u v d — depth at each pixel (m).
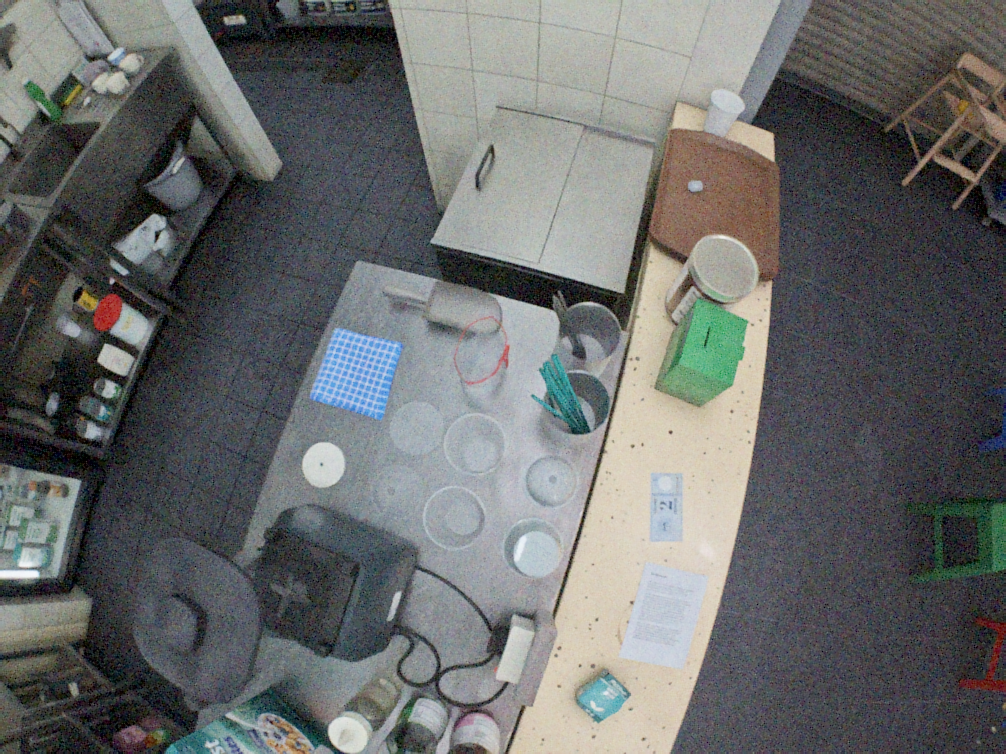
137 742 1.096
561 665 0.722
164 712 1.353
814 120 2.215
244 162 1.973
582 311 0.782
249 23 2.329
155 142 1.375
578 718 0.691
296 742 0.597
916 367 1.749
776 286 1.872
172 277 1.738
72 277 1.650
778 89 2.290
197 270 1.952
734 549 1.556
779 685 1.386
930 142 2.141
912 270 1.908
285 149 2.161
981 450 1.599
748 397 0.857
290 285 1.907
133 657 1.419
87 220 1.201
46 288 1.102
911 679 1.327
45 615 1.198
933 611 1.411
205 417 1.736
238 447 1.698
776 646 1.435
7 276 0.952
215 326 1.859
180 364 1.809
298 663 0.704
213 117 1.663
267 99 2.306
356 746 0.514
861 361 1.763
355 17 2.242
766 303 0.917
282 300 1.886
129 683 1.301
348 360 0.863
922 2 1.385
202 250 1.986
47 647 1.149
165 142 1.661
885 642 1.396
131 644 1.437
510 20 1.013
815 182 2.061
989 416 1.662
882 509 1.568
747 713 1.361
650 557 0.774
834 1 1.685
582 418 0.790
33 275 1.035
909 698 1.299
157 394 1.769
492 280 1.113
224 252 1.977
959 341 1.787
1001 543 1.075
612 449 0.834
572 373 0.727
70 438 1.710
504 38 1.074
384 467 0.810
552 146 1.114
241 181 2.108
